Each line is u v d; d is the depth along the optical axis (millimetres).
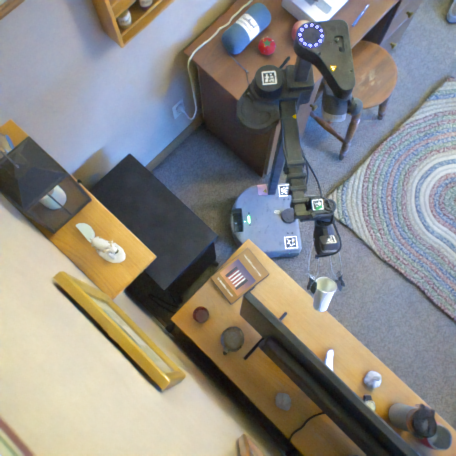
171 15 1877
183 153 2758
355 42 2075
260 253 2061
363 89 2346
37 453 297
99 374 565
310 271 2611
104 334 814
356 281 2602
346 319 2557
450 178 2726
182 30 2004
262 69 1493
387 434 1314
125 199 2068
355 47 2395
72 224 1403
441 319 2563
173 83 2247
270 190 2478
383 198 2697
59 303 724
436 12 2964
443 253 2631
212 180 2723
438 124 2797
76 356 548
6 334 424
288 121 1524
